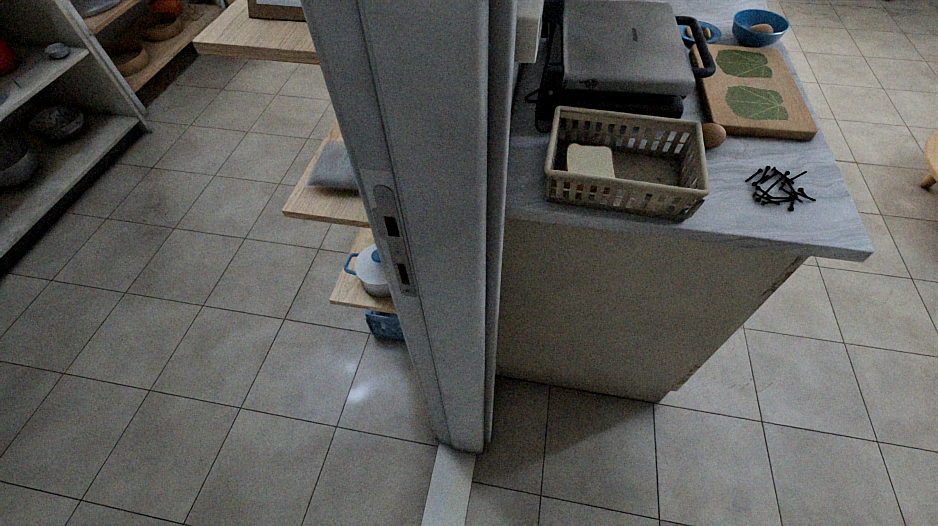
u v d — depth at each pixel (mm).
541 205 764
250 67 2703
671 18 927
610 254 908
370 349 1583
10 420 1455
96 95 2186
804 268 1757
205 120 2396
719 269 883
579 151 798
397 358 1561
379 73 372
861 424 1401
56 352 1597
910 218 1902
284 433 1415
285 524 1266
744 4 1184
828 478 1312
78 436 1421
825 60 2640
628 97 853
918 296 1673
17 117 2225
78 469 1363
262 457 1374
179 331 1639
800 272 1746
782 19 1038
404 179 468
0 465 1373
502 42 371
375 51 357
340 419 1439
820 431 1392
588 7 962
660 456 1356
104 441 1411
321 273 1783
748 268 865
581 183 711
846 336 1581
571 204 760
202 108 2462
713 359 1538
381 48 354
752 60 982
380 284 1119
